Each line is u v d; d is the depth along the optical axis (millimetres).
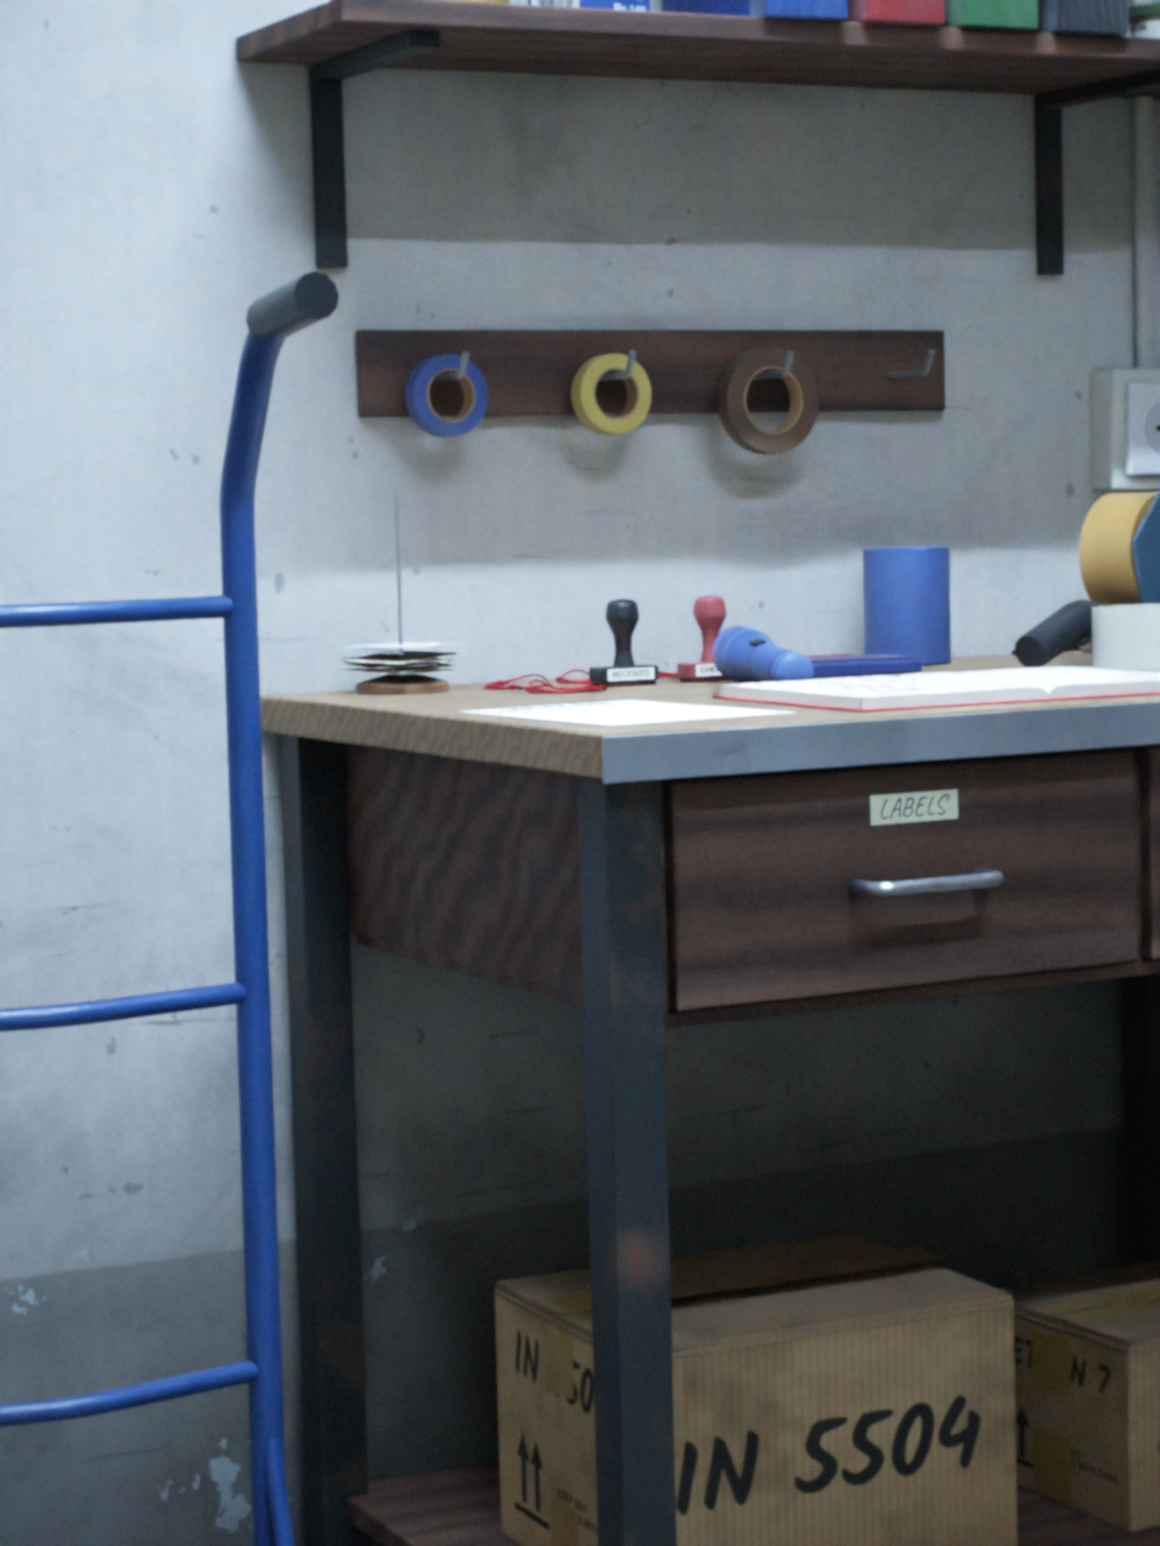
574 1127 2733
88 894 2521
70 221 2479
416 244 2613
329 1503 2585
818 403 2734
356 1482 2595
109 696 2519
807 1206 2845
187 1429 2589
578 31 2425
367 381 2584
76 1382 2543
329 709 2441
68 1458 2544
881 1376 2351
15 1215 2511
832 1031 2845
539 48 2498
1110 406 2898
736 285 2752
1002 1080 2933
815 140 2778
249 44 2501
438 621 2644
